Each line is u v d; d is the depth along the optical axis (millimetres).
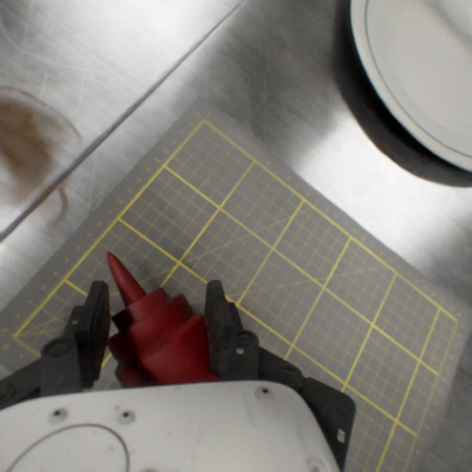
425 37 332
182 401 95
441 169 308
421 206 291
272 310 227
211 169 235
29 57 218
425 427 242
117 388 189
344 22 312
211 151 238
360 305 248
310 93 281
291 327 228
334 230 255
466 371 267
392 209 281
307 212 251
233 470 77
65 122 216
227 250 226
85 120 220
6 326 180
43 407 90
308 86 282
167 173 225
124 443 81
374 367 240
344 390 230
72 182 209
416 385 247
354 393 231
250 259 230
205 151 237
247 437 86
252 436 87
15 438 81
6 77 211
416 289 266
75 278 195
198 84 251
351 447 222
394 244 273
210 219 227
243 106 259
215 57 261
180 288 212
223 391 101
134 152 225
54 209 203
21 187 200
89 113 222
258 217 238
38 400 92
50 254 197
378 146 291
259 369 127
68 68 224
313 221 251
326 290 242
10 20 220
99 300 145
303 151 267
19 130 206
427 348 257
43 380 105
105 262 202
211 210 229
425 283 270
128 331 152
